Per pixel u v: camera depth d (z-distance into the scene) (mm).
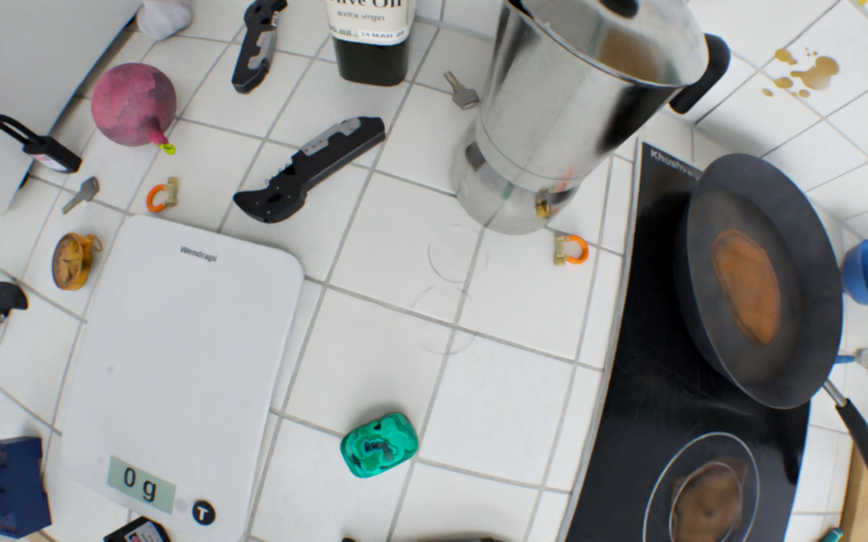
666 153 318
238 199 248
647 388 262
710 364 265
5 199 208
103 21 242
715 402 266
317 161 262
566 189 216
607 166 310
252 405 215
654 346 271
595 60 109
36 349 210
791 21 187
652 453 250
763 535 242
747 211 312
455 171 269
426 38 321
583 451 251
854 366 306
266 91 287
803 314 292
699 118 325
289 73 294
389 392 246
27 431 194
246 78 272
